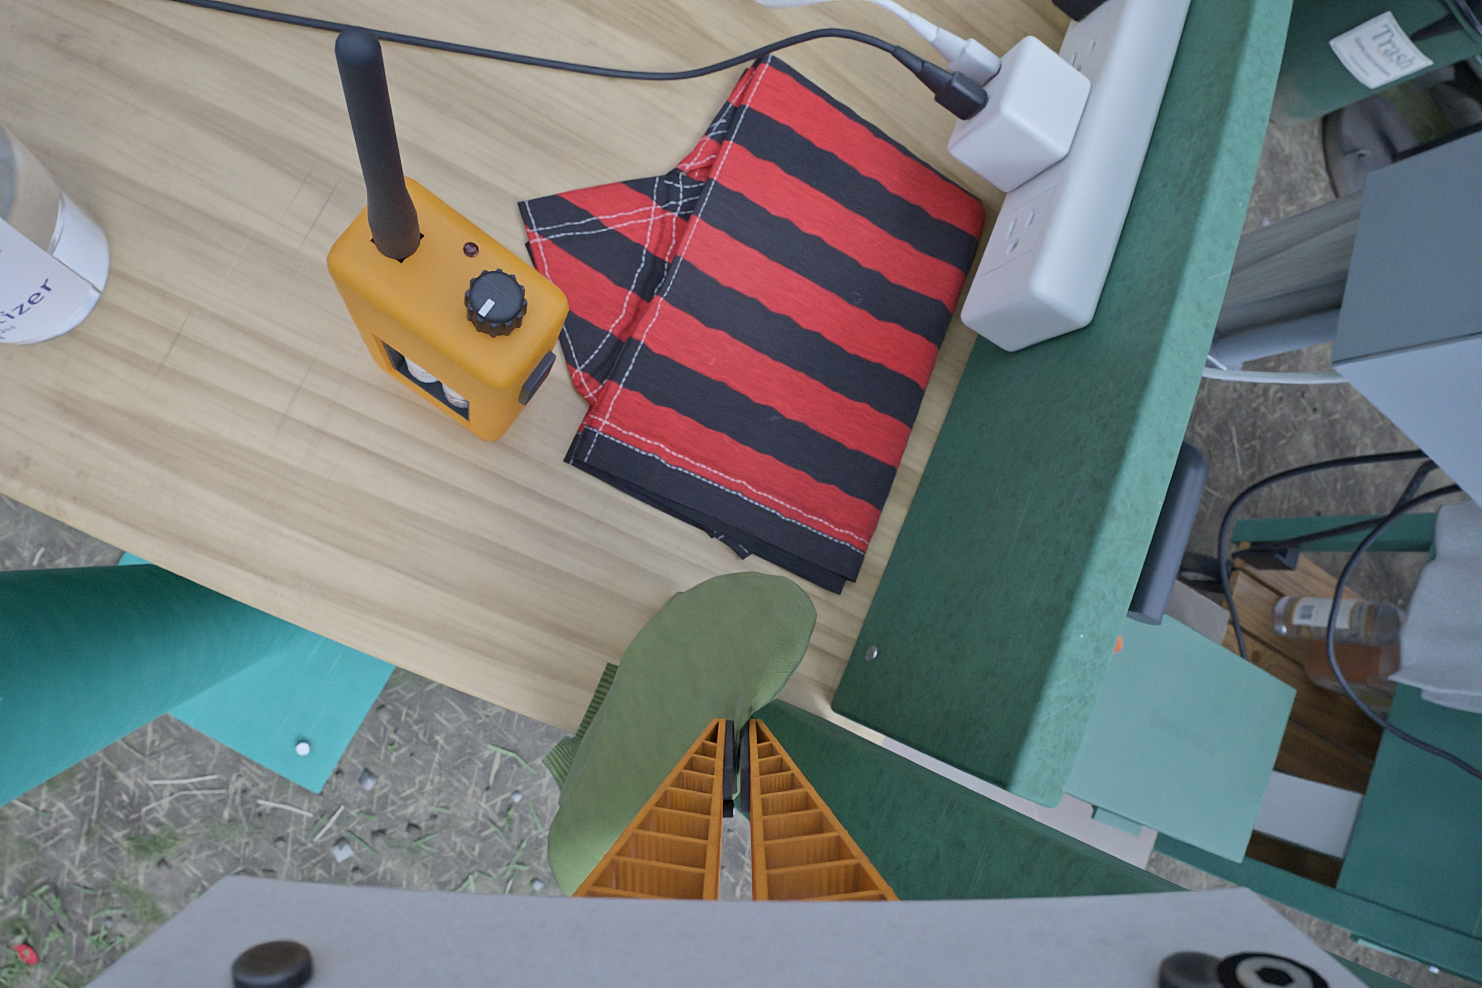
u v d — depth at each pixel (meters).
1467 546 0.812
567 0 0.327
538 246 0.318
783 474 0.345
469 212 0.314
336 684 1.093
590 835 0.206
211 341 0.283
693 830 0.133
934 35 0.307
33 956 0.953
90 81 0.268
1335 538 1.179
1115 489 0.252
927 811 0.204
